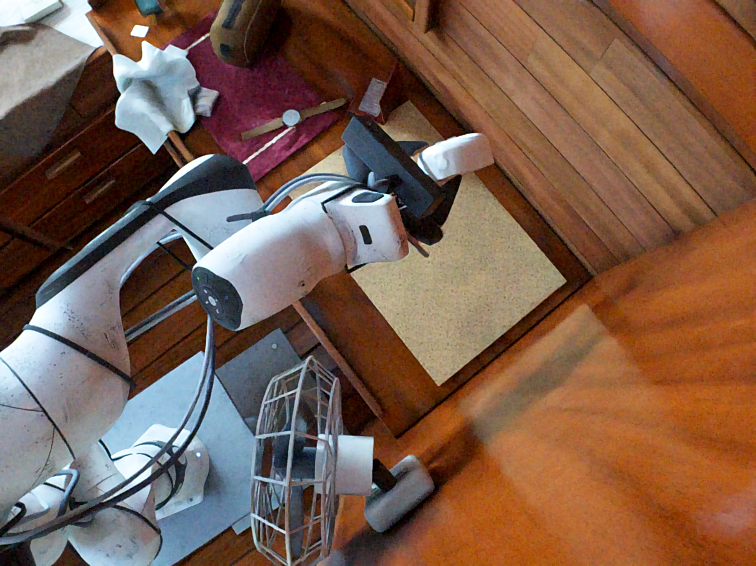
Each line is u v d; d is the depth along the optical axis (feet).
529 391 1.655
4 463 1.078
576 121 2.300
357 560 1.285
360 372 3.007
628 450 0.786
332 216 1.574
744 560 0.414
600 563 0.575
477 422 1.799
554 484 0.877
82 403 1.224
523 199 3.215
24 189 4.555
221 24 3.017
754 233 1.302
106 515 2.064
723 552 0.443
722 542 0.456
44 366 1.190
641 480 0.677
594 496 0.735
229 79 3.385
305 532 5.478
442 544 0.990
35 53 4.083
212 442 3.318
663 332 1.177
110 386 1.296
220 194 1.643
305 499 5.548
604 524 0.646
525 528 0.802
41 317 1.274
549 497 0.844
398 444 2.678
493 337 3.034
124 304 5.992
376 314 3.074
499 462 1.214
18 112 3.920
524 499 0.911
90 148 4.749
